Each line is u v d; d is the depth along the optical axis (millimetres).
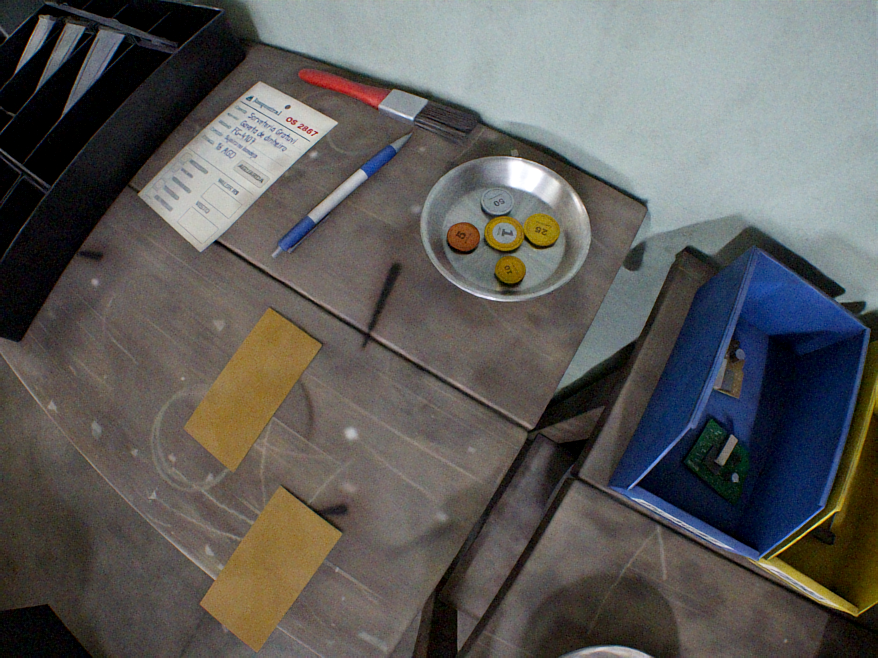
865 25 118
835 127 168
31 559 909
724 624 240
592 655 235
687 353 259
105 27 295
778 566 217
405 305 276
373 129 315
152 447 248
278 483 245
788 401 277
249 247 287
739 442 273
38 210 234
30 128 300
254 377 261
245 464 248
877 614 235
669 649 237
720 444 269
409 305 276
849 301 256
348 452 252
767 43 156
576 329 274
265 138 313
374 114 320
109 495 982
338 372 264
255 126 316
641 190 300
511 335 272
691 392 222
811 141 184
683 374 247
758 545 225
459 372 266
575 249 275
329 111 321
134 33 265
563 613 245
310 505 242
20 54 332
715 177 249
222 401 257
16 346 263
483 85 289
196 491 242
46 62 324
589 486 268
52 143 275
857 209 197
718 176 246
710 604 245
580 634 241
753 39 159
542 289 262
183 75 292
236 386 259
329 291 278
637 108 238
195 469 245
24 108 282
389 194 299
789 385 284
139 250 286
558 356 269
